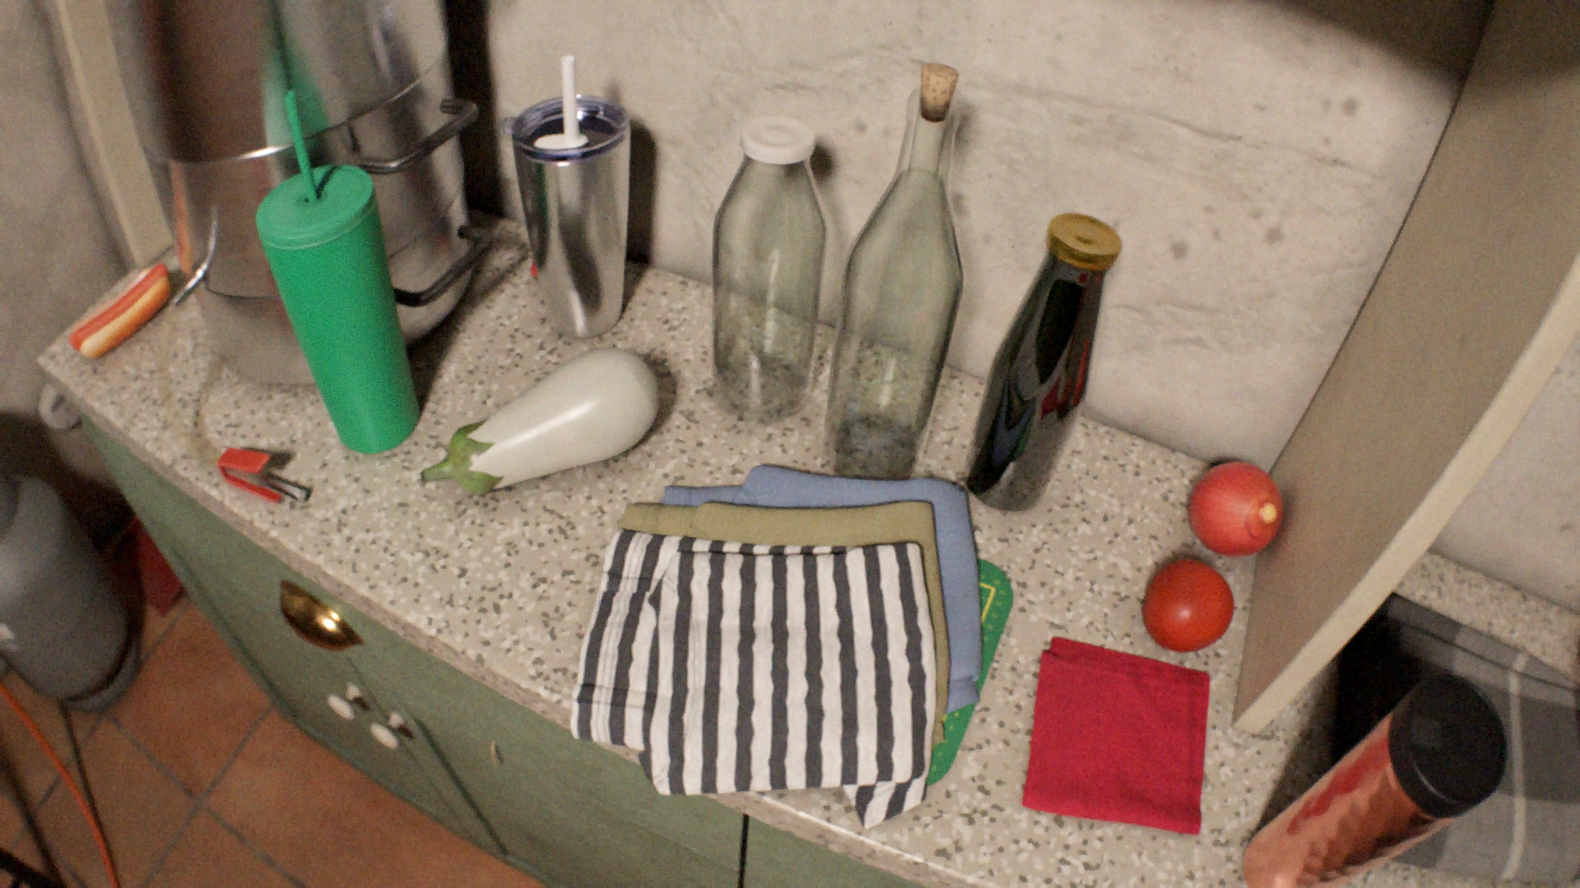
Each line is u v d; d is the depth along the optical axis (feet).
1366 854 1.260
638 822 2.309
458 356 2.442
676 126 2.422
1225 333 2.151
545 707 1.847
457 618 1.902
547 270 2.333
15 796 3.682
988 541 2.160
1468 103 1.410
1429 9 1.414
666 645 1.846
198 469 2.090
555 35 2.358
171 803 3.973
